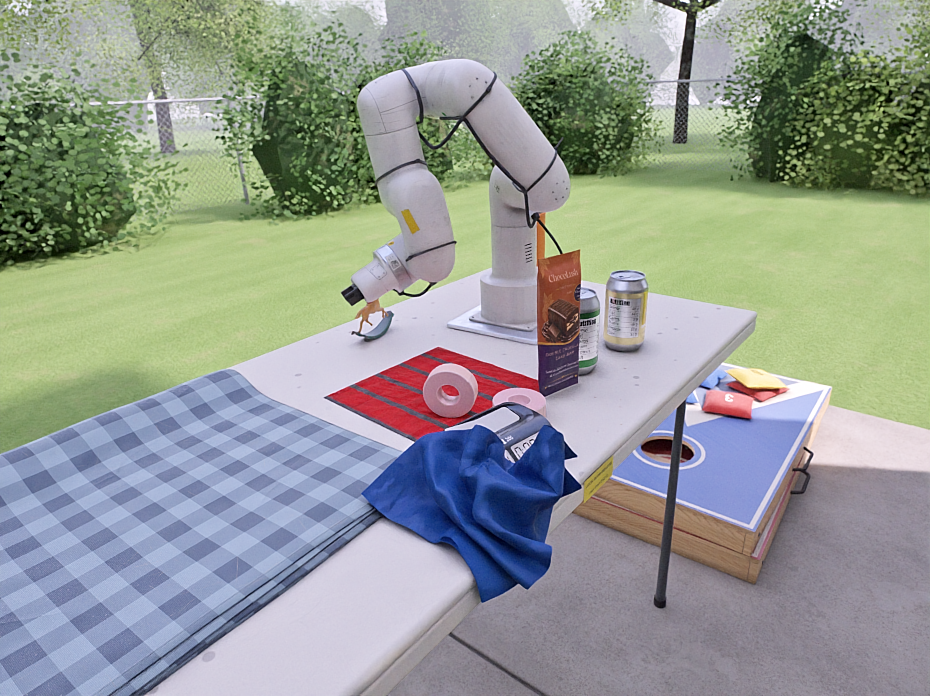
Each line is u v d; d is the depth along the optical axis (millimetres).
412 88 883
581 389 880
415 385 907
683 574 1545
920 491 1816
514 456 682
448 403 810
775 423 1905
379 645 487
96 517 639
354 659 476
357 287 966
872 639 1349
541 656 1338
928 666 1284
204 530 613
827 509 1756
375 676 471
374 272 959
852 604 1440
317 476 690
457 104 832
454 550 584
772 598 1464
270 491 670
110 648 483
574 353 861
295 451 742
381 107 866
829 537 1650
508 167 895
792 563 1567
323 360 1006
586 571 1566
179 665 474
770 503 1558
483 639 1385
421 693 1267
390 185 905
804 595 1469
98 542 602
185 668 474
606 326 994
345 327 1143
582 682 1277
